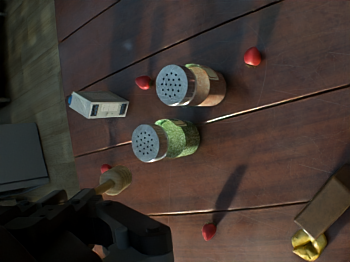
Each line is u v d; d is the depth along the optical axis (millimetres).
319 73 401
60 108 2082
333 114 393
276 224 449
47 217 117
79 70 708
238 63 474
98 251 709
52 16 2122
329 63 392
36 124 2302
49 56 2150
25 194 2512
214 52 498
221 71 493
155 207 590
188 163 540
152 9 569
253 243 473
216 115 503
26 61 2376
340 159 390
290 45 423
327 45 391
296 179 429
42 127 2246
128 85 614
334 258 395
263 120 456
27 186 2062
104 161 670
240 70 473
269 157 453
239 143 481
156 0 562
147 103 587
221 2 483
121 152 636
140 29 589
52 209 129
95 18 668
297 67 420
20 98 2459
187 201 545
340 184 308
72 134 736
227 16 479
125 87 620
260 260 466
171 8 543
